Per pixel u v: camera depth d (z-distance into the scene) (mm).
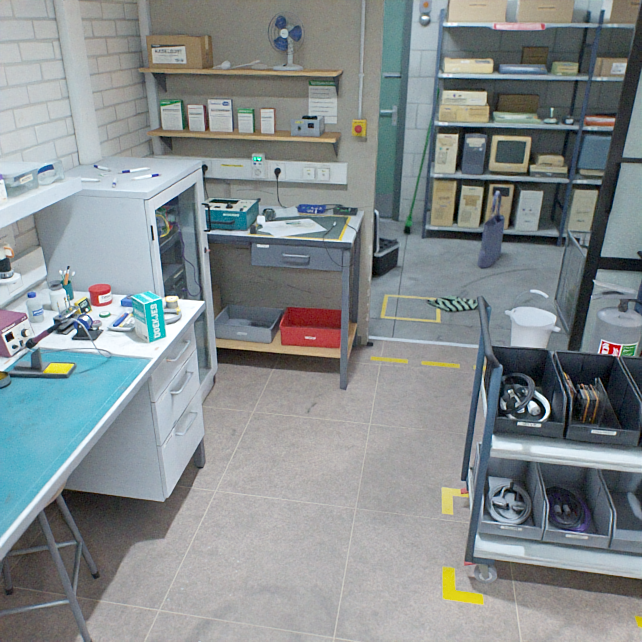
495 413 1846
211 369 3216
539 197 5356
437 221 5596
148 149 3393
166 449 2226
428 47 5435
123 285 2493
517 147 5206
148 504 2533
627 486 2353
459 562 2271
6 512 1375
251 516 2475
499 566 2256
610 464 1853
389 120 5802
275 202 3496
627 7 4642
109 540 2356
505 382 2182
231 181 3486
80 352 2036
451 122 5186
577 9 5121
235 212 3033
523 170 5272
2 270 2017
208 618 2052
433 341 3841
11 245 2303
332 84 3161
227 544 2342
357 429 3009
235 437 2944
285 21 2946
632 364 2133
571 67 4901
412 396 3278
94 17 2752
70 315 2227
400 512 2501
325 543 2350
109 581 2184
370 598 2127
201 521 2449
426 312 4229
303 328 3354
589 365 2162
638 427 1863
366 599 2123
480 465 1935
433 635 2000
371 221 3450
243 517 2470
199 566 2247
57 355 2020
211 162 3401
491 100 5536
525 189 5417
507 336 3913
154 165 2715
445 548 2332
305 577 2205
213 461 2783
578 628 2027
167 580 2189
